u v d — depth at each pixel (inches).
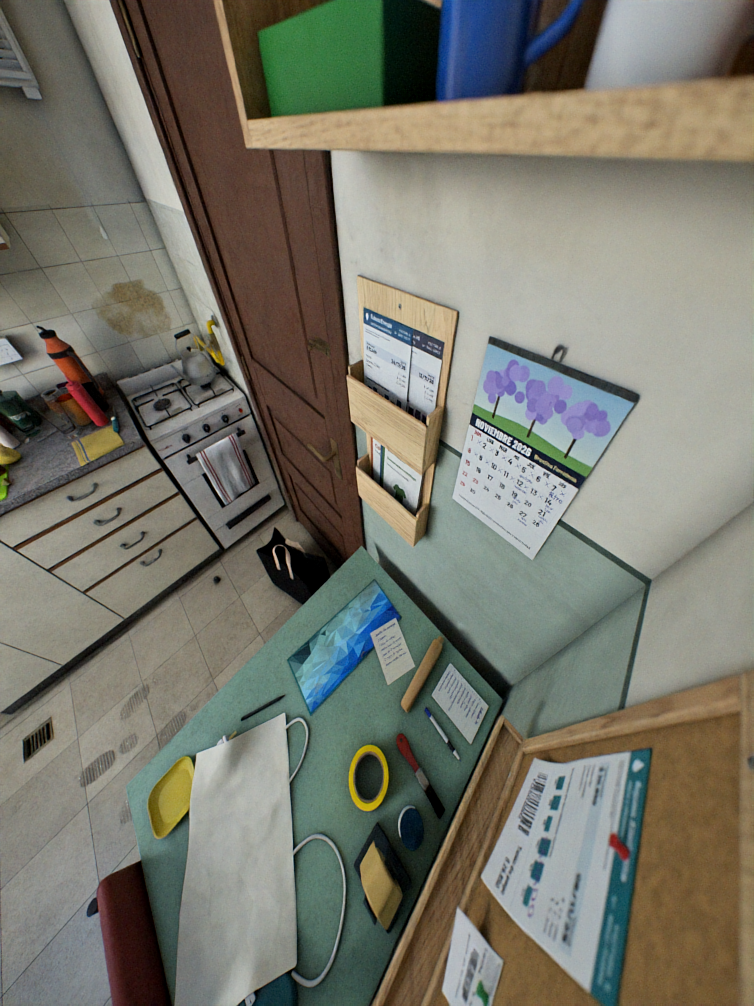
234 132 24.48
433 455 23.25
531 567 21.76
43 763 49.99
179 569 66.41
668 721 8.77
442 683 31.89
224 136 25.78
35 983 36.73
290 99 11.00
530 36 7.32
